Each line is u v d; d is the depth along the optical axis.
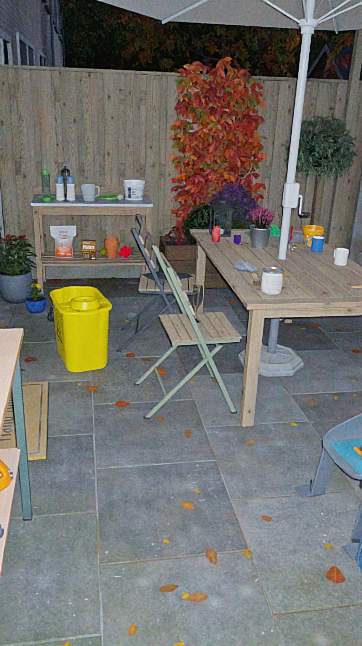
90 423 3.085
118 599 2.038
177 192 5.229
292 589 2.107
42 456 2.767
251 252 3.674
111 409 3.226
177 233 5.285
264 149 5.205
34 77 4.700
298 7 3.745
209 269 5.142
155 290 3.768
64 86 4.733
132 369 3.694
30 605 2.001
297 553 2.272
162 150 5.092
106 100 4.827
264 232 3.728
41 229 5.069
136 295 5.011
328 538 2.355
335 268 3.406
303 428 3.118
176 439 2.975
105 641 1.884
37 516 2.414
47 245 5.224
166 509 2.478
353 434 2.504
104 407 3.243
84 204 4.671
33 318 4.431
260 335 2.904
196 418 3.172
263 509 2.503
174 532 2.352
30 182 4.985
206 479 2.678
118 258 5.087
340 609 2.035
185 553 2.249
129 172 5.089
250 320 2.892
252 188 5.282
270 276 2.878
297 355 3.835
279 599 2.064
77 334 3.508
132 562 2.200
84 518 2.409
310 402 3.385
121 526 2.373
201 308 4.368
